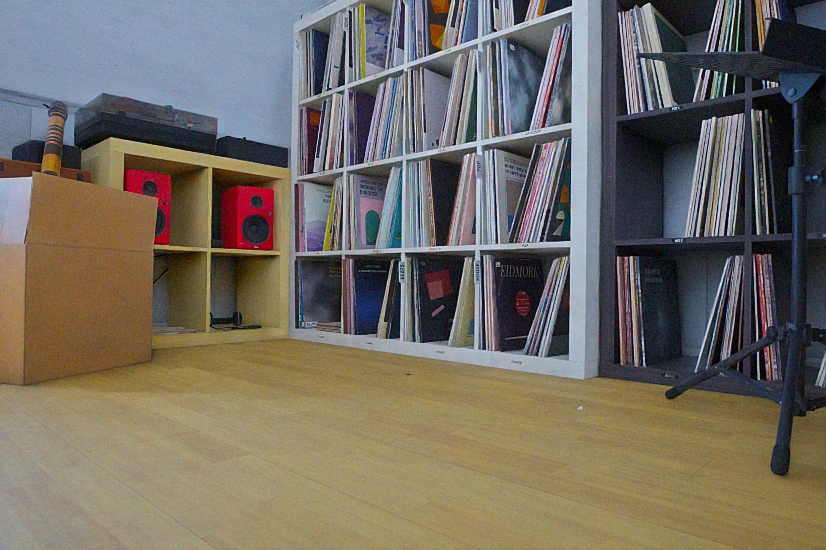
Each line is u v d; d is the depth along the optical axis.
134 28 2.514
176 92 2.658
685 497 0.732
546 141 1.826
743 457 0.903
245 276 2.797
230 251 2.408
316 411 1.189
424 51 2.081
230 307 2.855
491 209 1.864
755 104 1.435
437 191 2.064
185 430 1.023
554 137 1.774
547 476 0.809
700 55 1.031
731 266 1.450
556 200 1.685
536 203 1.740
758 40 1.463
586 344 1.629
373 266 2.416
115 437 0.969
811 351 1.644
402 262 2.118
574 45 1.657
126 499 0.699
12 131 2.170
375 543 0.595
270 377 1.588
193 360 1.886
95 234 1.613
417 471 0.824
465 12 1.947
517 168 1.935
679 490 0.757
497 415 1.176
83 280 1.577
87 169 2.226
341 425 1.078
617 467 0.851
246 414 1.152
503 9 1.835
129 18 2.498
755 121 1.406
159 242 2.195
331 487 0.755
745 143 1.416
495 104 1.836
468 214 1.931
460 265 2.273
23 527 0.613
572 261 1.653
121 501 0.693
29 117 2.211
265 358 1.962
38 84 2.244
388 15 2.416
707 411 1.230
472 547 0.589
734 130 1.443
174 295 2.543
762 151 1.399
